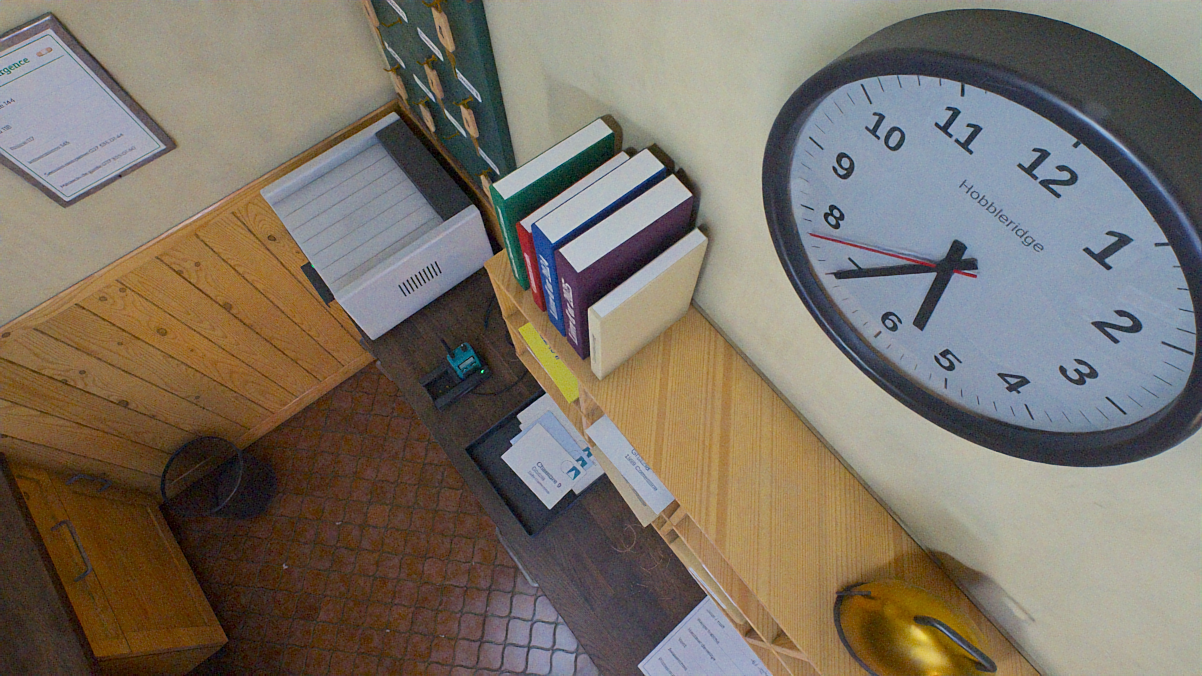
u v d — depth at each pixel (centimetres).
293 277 188.7
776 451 78.5
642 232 63.2
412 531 230.2
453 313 162.6
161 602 191.7
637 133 71.1
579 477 143.0
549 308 80.5
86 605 163.7
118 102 120.8
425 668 214.0
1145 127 27.2
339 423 245.0
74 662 147.0
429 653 215.6
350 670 213.9
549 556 140.9
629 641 134.5
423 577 224.3
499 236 163.4
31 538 157.2
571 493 145.5
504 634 217.4
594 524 143.2
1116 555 49.4
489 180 124.4
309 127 153.6
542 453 145.1
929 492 66.5
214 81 130.7
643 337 79.9
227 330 187.7
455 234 147.3
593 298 68.5
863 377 63.4
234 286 176.4
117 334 162.9
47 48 107.4
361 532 230.3
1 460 165.7
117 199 136.4
